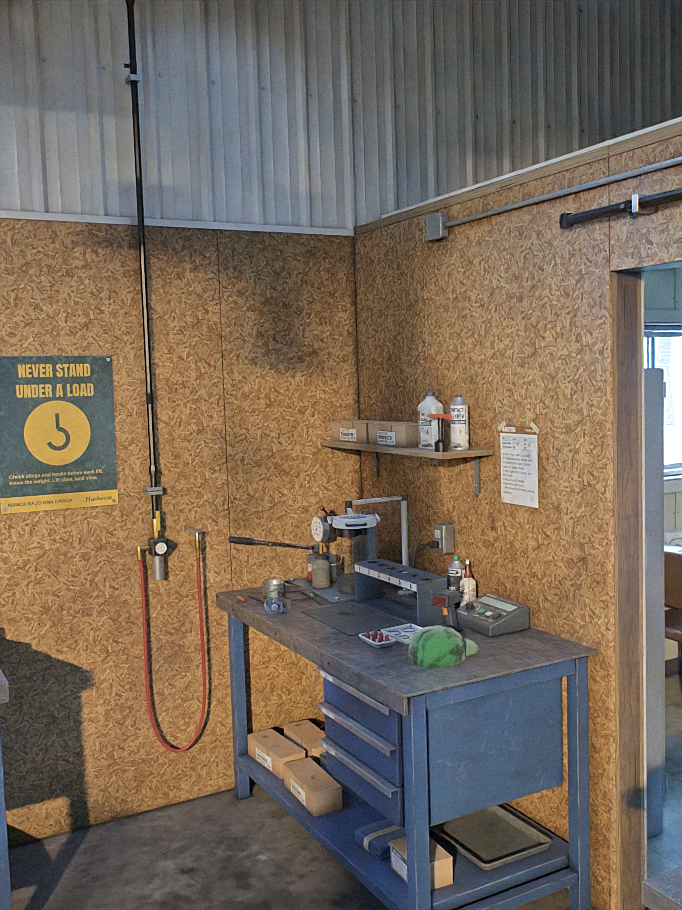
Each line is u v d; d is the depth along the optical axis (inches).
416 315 147.13
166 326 147.68
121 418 145.00
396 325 152.64
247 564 156.84
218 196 151.43
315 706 164.81
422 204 153.82
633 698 115.77
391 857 116.67
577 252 114.21
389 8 164.09
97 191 141.27
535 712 114.78
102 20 140.86
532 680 111.67
